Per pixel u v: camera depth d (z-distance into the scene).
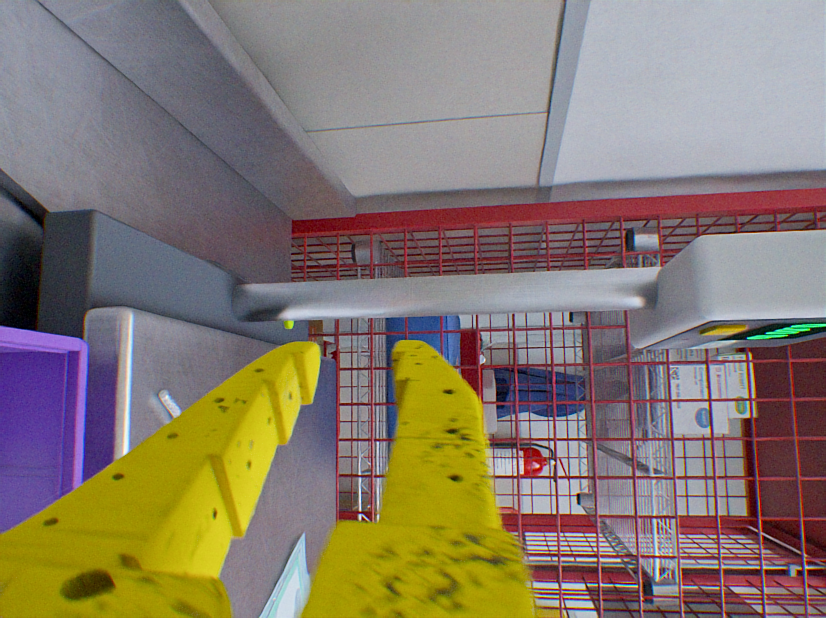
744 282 0.379
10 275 0.358
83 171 0.424
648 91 0.615
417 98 0.625
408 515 0.074
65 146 0.407
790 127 0.696
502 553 0.055
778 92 0.616
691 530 1.601
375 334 0.894
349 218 0.907
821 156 0.779
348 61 0.556
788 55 0.548
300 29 0.507
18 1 0.367
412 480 0.080
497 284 0.503
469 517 0.073
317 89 0.605
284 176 0.688
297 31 0.509
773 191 0.816
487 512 0.074
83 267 0.355
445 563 0.054
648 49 0.540
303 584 0.602
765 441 1.517
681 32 0.515
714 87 0.606
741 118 0.674
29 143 0.375
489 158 0.782
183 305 0.456
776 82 0.596
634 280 0.485
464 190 0.900
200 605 0.050
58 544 0.071
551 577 1.213
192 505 0.082
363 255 0.932
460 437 0.087
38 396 0.305
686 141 0.735
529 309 0.505
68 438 0.300
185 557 0.080
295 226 0.920
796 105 0.643
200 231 0.591
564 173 0.838
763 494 1.535
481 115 0.664
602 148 0.755
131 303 0.392
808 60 0.556
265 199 0.759
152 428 0.354
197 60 0.452
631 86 0.605
